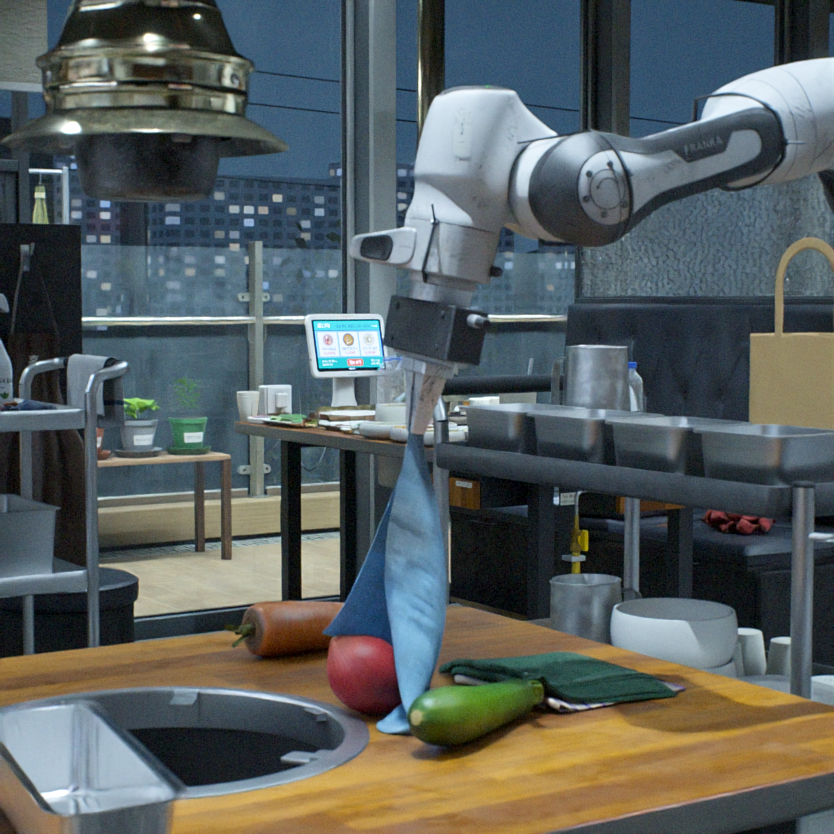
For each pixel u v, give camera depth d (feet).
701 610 7.852
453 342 4.920
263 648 5.932
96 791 4.213
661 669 5.818
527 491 14.232
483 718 4.798
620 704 5.315
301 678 5.678
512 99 5.010
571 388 8.701
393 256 5.035
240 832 4.039
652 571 16.293
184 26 4.572
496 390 9.127
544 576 14.009
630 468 7.251
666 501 7.062
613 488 7.348
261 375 25.881
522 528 17.927
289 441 17.604
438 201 4.975
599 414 8.224
